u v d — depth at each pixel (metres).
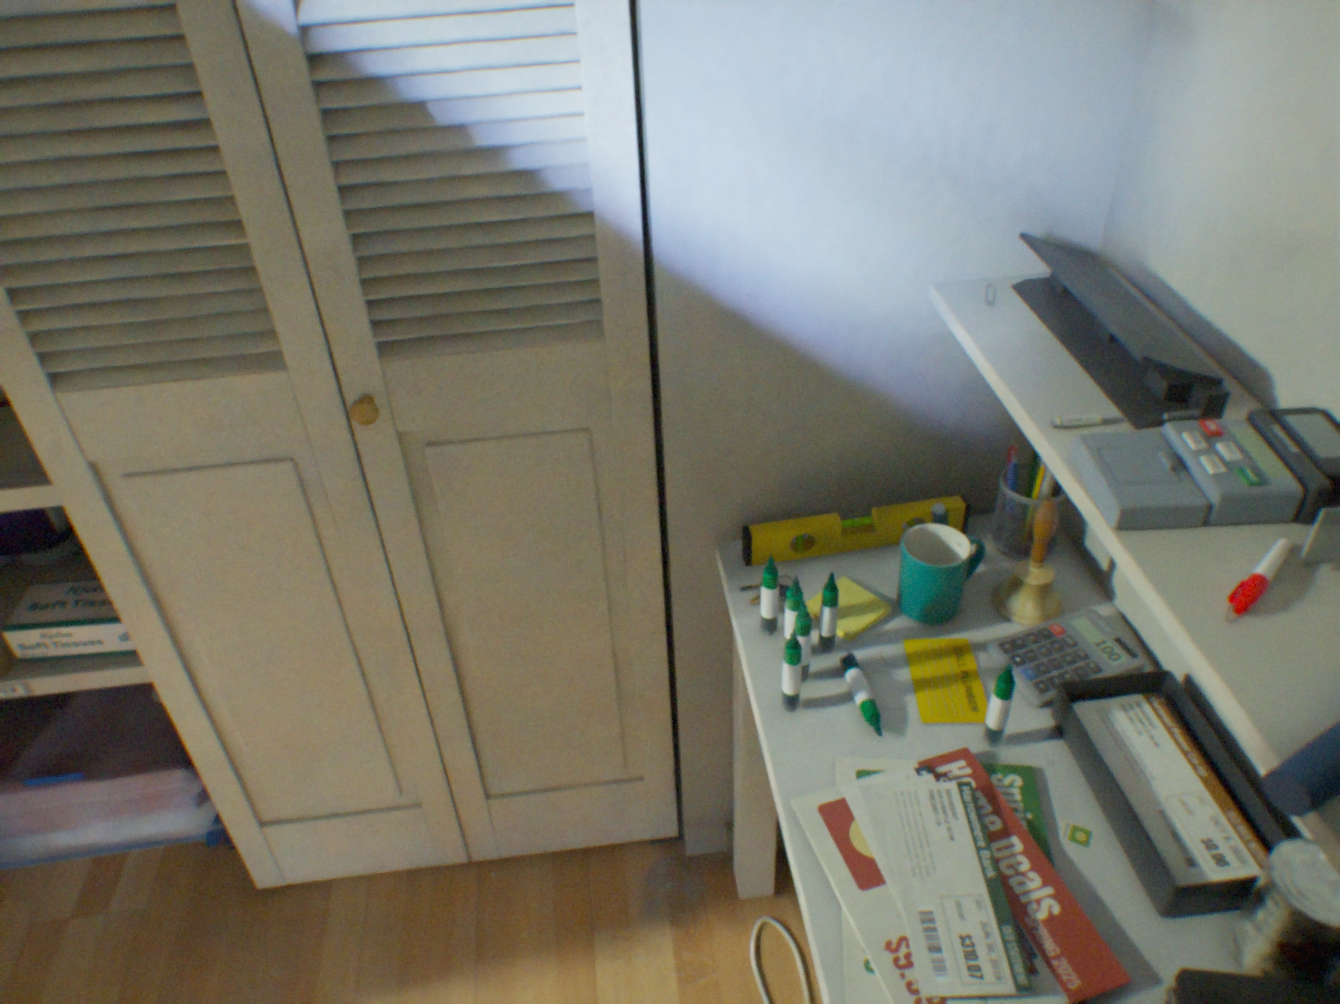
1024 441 1.359
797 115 1.067
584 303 1.220
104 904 1.824
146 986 1.700
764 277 1.174
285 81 1.022
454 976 1.689
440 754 1.660
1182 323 1.050
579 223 1.153
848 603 1.259
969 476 1.385
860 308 1.212
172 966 1.726
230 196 1.103
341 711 1.576
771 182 1.108
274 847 1.752
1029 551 1.330
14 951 1.761
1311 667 0.687
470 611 1.481
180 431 1.248
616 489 1.385
